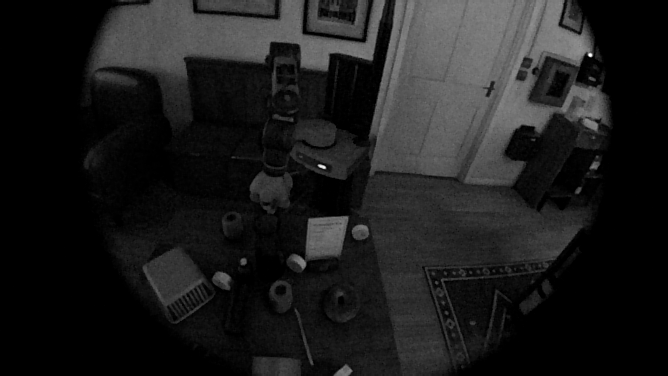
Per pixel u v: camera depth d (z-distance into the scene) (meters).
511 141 2.166
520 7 1.670
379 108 1.973
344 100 1.128
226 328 0.443
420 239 1.712
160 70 1.741
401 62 1.778
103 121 1.607
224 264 0.642
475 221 1.936
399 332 1.133
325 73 1.751
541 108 2.021
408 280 1.413
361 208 1.918
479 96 2.033
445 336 1.118
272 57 0.660
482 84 1.993
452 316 1.220
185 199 1.717
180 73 1.763
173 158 1.587
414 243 1.674
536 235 1.840
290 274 0.652
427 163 2.368
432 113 2.114
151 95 1.566
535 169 2.189
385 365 0.472
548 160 2.046
